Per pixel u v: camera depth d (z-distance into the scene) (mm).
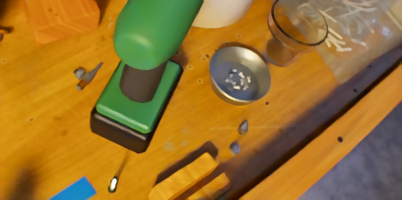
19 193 462
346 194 1642
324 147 487
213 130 567
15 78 531
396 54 742
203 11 615
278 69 646
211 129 567
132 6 350
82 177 491
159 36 345
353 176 1692
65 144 507
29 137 498
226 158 552
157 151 533
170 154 536
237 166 551
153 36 342
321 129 613
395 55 740
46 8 549
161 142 541
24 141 494
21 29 568
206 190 489
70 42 578
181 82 591
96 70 559
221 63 620
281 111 610
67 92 541
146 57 352
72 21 555
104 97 480
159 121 509
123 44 348
